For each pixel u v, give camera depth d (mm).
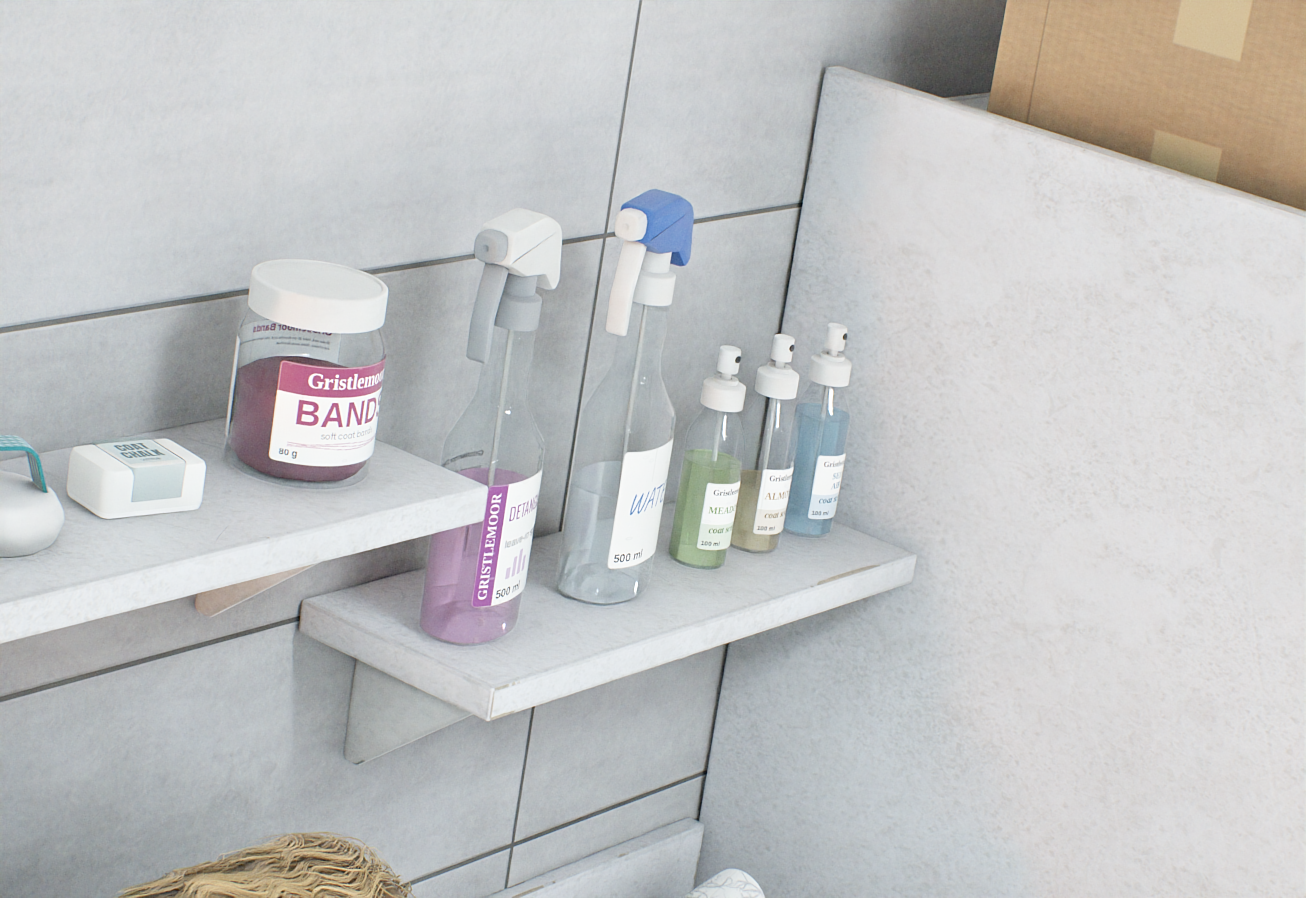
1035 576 2241
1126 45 2198
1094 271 2184
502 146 2038
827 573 2207
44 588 1609
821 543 2263
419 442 2056
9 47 1694
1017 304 2222
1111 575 2206
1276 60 2139
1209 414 2147
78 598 1623
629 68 2118
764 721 2392
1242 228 2116
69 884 1913
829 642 2349
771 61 2243
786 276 2334
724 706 2412
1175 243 2146
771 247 2308
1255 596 2144
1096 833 2238
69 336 1787
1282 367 2112
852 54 2320
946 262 2251
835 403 2320
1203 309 2140
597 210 2134
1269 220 2104
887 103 2263
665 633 2054
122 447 1735
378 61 1924
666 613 2085
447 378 2060
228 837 2017
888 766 2332
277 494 1791
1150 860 2216
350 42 1900
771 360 2349
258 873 1770
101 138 1764
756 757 2400
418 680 1956
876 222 2280
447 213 2014
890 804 2336
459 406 2077
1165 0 2177
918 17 2375
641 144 2152
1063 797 2250
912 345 2276
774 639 2377
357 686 2065
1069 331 2201
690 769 2419
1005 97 2254
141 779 1937
